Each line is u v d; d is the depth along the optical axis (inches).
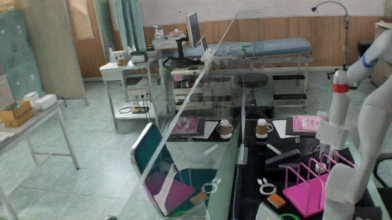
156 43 187.35
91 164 114.23
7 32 143.68
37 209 89.71
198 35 129.49
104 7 193.04
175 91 128.49
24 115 85.36
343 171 28.53
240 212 43.06
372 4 165.36
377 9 165.94
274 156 55.85
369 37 174.69
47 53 166.69
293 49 137.95
